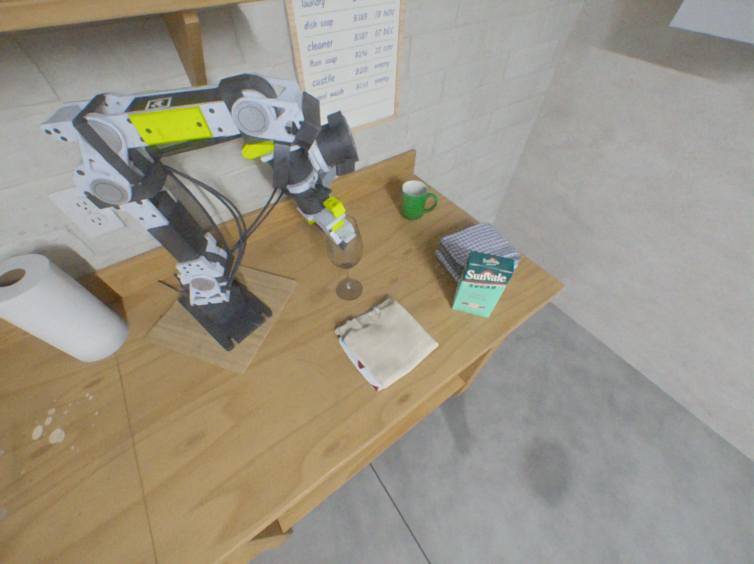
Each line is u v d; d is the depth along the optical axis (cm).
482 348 69.8
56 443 57.0
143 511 50.9
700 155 103.7
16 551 47.7
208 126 39.3
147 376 65.0
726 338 120.7
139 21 50.5
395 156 103.6
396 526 117.8
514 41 102.8
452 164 127.3
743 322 114.2
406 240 91.3
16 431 58.2
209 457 55.9
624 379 154.6
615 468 130.5
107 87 53.2
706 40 91.7
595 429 140.0
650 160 115.2
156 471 54.4
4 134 49.7
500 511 121.0
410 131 101.5
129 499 51.9
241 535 49.2
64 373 65.3
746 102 90.8
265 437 58.0
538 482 127.1
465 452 133.7
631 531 117.6
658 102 106.3
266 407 61.4
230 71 62.4
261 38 61.5
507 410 144.8
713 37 90.4
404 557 112.4
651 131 111.3
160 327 71.2
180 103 38.4
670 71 100.7
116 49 51.0
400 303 77.3
